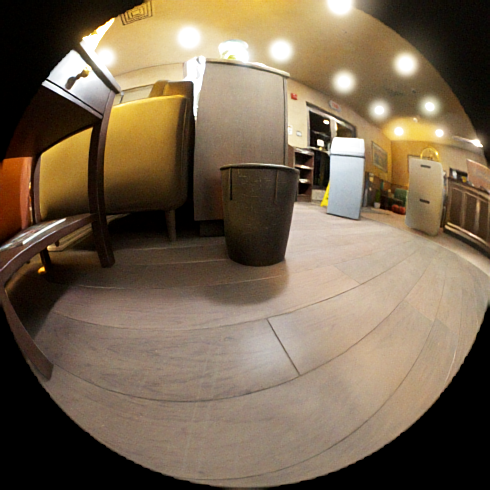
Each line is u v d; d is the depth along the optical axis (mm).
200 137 519
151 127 399
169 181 483
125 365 124
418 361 75
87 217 262
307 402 103
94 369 88
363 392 88
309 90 2267
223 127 529
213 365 163
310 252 546
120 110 328
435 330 103
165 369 142
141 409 70
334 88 2064
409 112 1388
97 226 316
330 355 168
